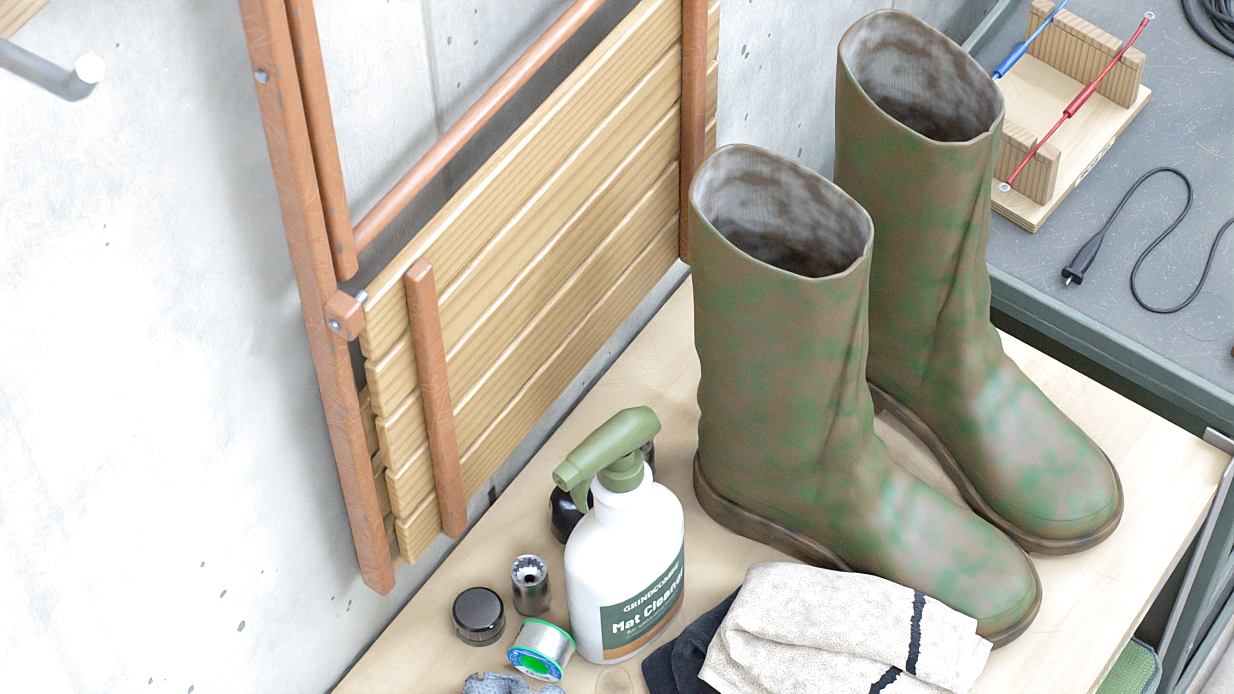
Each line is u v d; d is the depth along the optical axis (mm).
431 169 1361
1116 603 1704
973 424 1722
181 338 1276
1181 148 2048
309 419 1458
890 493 1671
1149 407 1980
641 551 1585
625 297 1686
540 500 1774
